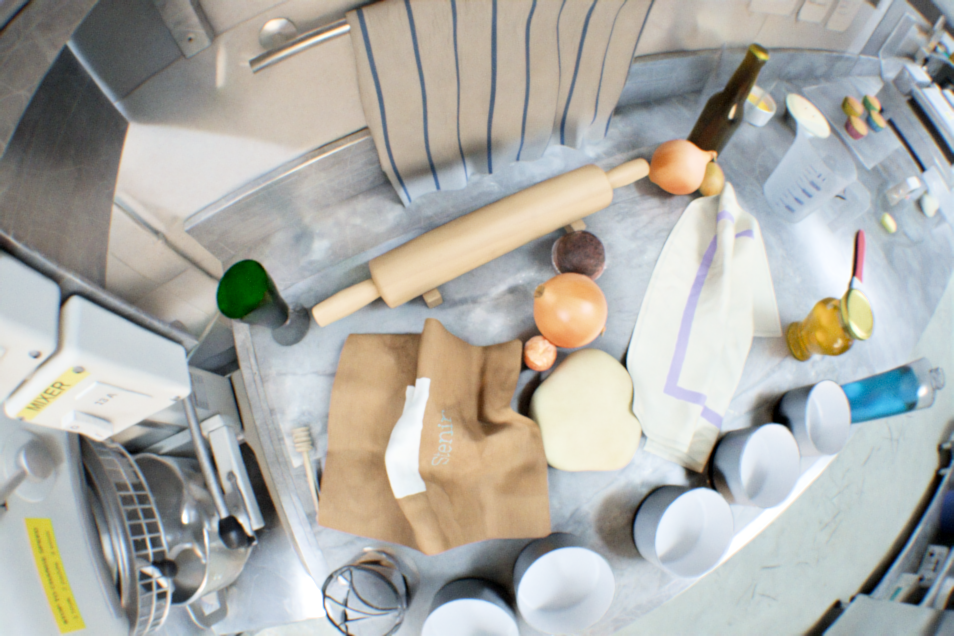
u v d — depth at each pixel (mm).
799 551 1100
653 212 508
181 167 357
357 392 406
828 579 1033
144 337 144
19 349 69
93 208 198
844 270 509
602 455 381
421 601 357
